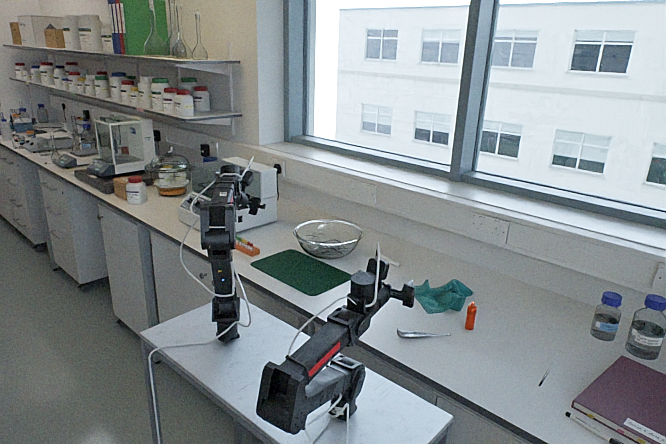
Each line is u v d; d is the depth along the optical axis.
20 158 3.788
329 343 1.010
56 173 3.080
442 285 1.804
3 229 4.549
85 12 3.969
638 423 1.133
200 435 2.266
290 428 0.905
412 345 1.438
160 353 1.419
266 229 2.282
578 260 1.637
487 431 1.271
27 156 3.478
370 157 2.503
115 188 2.672
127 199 2.561
